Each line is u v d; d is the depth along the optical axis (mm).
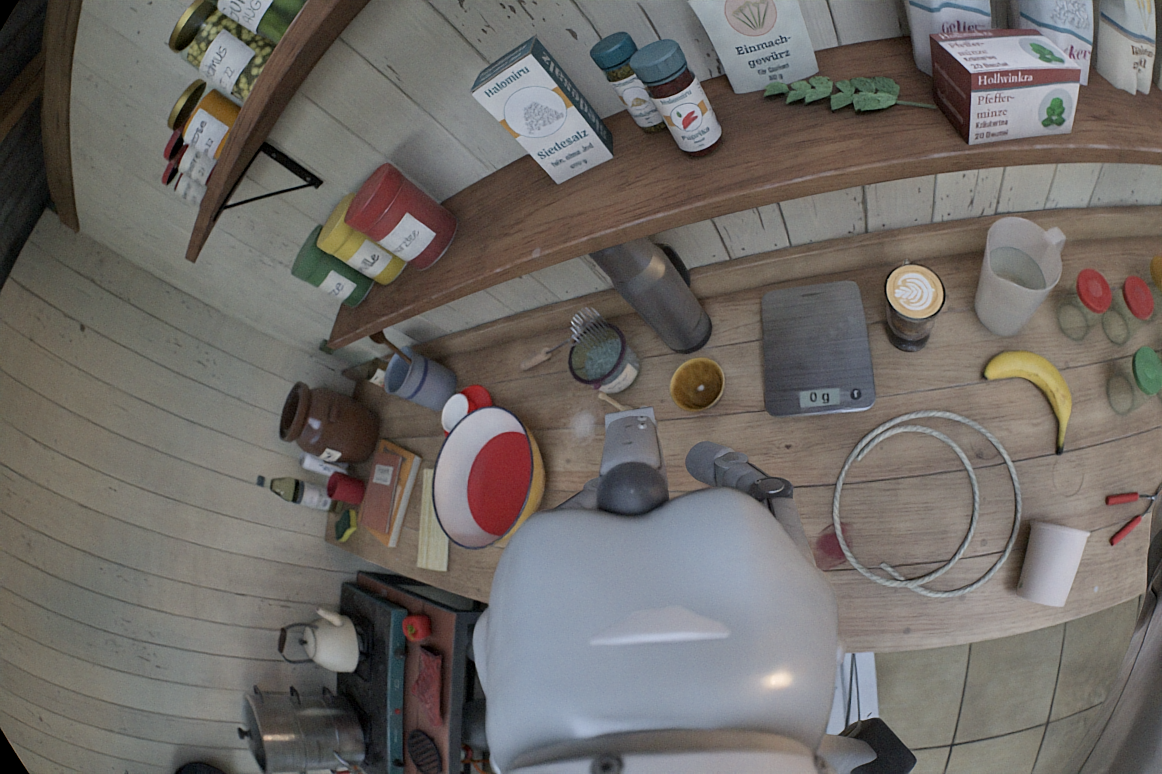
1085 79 130
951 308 514
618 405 711
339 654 908
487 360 1026
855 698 878
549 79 320
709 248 669
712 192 319
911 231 522
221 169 287
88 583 431
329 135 460
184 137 263
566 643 56
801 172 281
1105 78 115
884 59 271
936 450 471
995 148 194
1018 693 629
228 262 740
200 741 541
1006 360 419
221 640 776
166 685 539
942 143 221
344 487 1080
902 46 263
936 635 378
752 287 716
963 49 161
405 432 1116
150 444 731
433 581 866
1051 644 629
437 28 334
